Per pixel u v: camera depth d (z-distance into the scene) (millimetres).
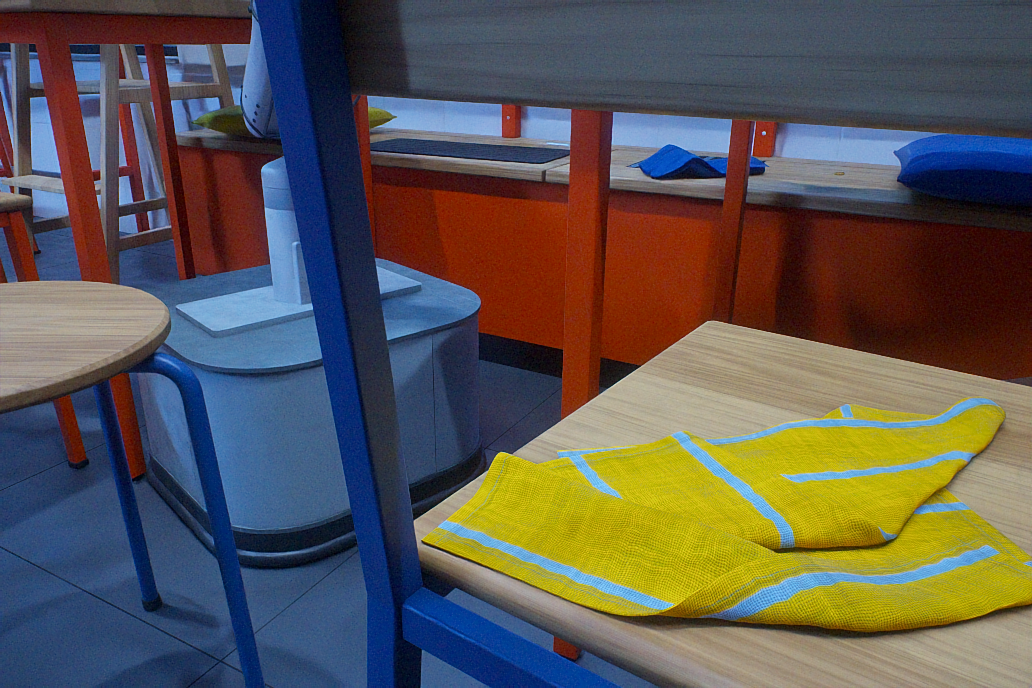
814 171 1535
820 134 1677
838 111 190
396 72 264
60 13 1056
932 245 1252
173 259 2593
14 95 2154
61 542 1143
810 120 195
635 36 211
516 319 1686
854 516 370
